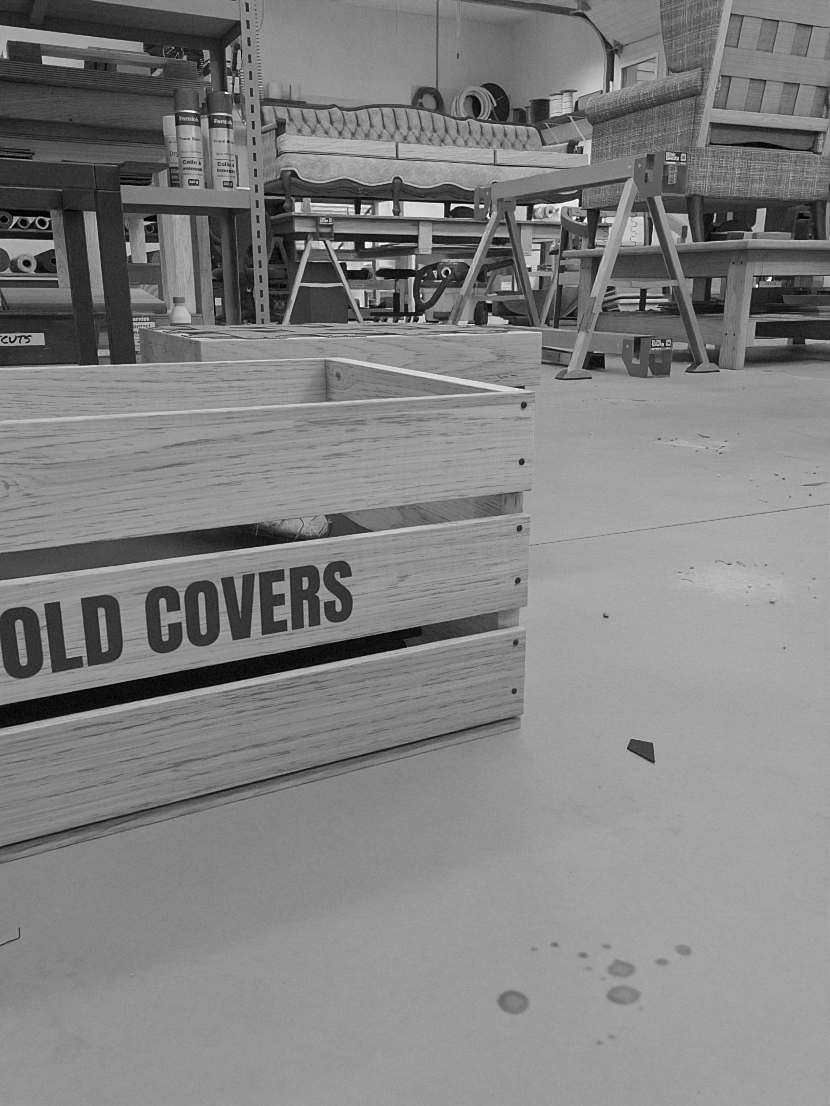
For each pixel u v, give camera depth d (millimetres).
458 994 401
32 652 467
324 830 519
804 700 684
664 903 459
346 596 544
